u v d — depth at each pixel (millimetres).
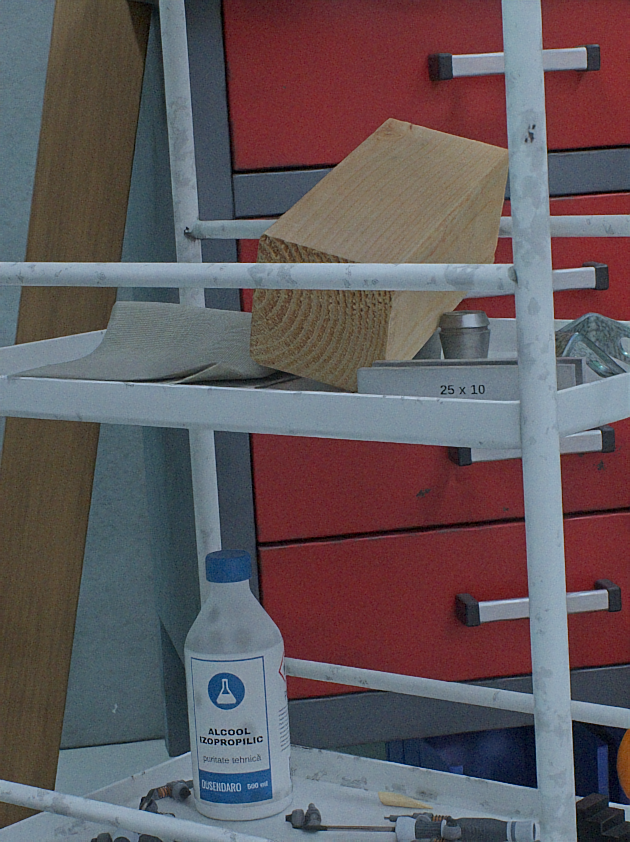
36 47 2332
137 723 2456
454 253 1362
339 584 1842
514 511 1862
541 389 1082
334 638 1848
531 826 1473
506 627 1875
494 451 1813
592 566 1881
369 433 1159
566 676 1108
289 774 1584
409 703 1868
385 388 1235
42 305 1942
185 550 2048
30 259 1934
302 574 1835
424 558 1853
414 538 1849
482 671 1876
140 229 2209
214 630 1552
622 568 1887
